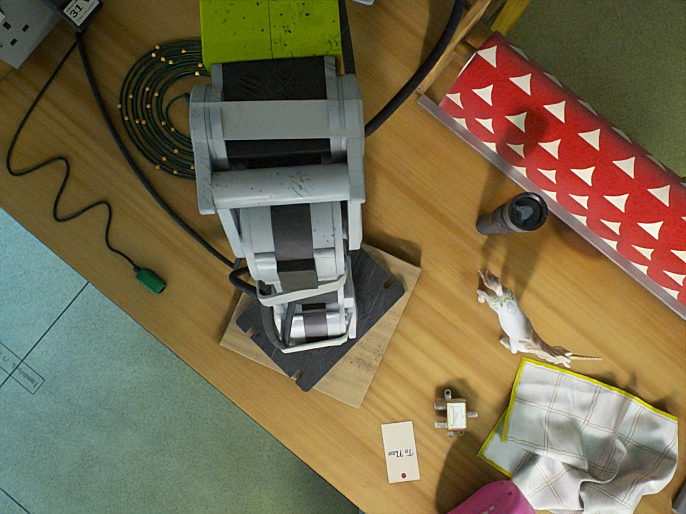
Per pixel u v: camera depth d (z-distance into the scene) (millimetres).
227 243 640
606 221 595
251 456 1369
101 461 1368
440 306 637
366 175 643
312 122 223
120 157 644
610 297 638
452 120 637
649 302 638
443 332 636
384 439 629
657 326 636
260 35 229
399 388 633
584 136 546
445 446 630
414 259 639
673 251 565
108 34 650
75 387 1375
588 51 1412
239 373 634
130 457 1368
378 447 630
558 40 1414
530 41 1413
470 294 638
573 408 631
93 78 643
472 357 635
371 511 627
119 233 640
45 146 644
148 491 1365
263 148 229
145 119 646
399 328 636
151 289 620
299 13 230
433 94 647
